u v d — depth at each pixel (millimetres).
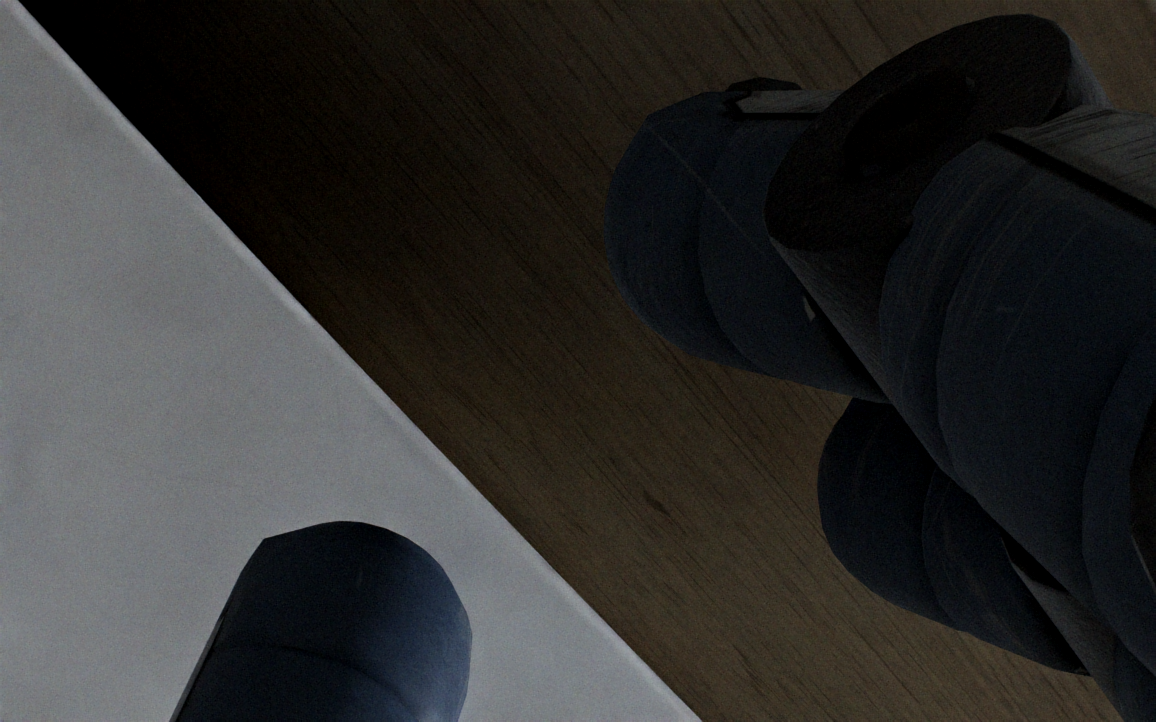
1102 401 51
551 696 153
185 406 134
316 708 98
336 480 141
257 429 137
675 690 508
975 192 62
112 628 132
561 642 153
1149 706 73
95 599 131
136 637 133
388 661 103
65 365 129
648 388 313
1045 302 55
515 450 412
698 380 293
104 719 132
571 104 241
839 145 74
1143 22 147
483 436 422
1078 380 52
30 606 128
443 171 296
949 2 164
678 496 352
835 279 69
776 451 294
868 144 71
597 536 424
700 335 88
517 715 151
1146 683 73
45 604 129
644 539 396
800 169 75
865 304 69
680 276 85
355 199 342
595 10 214
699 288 85
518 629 151
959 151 67
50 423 128
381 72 279
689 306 86
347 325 427
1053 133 63
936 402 63
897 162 69
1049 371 54
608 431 350
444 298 354
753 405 284
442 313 364
